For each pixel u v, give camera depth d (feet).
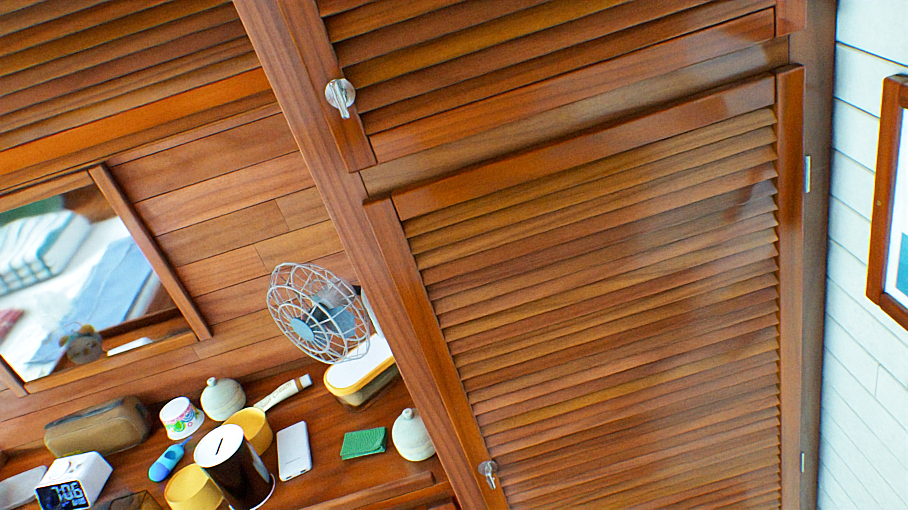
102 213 4.493
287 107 2.308
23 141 3.329
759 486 3.774
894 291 2.523
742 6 2.284
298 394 5.158
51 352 5.023
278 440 4.702
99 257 4.662
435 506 4.183
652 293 2.888
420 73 2.277
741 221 2.786
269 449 4.729
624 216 2.673
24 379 5.120
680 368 3.184
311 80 2.206
